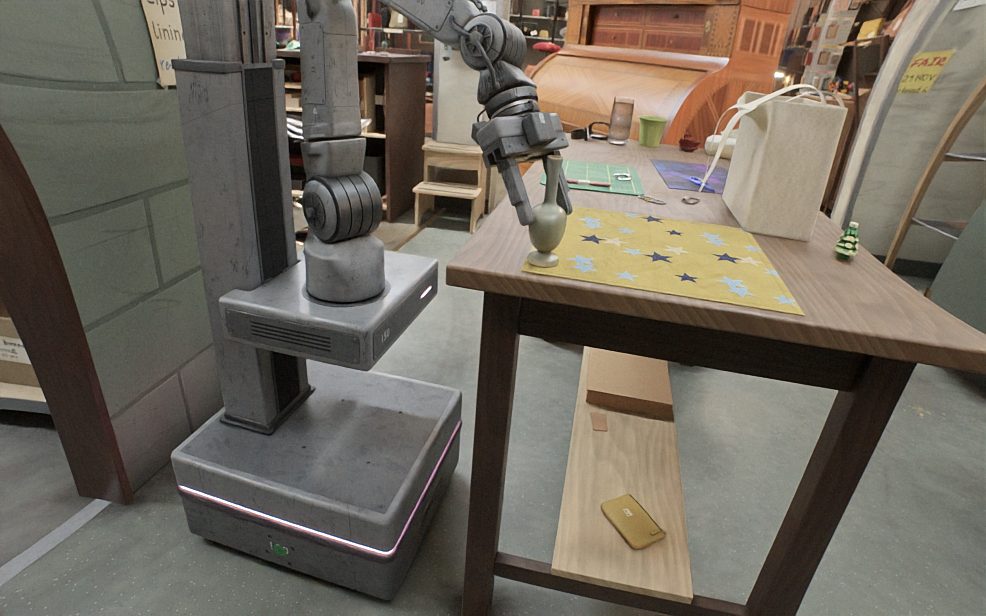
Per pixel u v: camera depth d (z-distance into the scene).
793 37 5.385
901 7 4.116
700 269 0.737
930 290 2.199
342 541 0.995
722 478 1.458
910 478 1.505
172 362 1.315
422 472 1.081
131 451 1.216
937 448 1.642
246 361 1.060
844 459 0.717
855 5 4.466
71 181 0.983
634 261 0.746
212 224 0.950
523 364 1.909
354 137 0.915
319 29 0.822
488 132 0.659
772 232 0.912
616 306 0.658
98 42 1.001
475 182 3.485
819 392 1.880
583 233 0.844
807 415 1.749
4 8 0.898
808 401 1.824
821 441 0.756
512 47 0.670
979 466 1.595
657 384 1.425
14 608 1.042
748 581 1.158
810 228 0.895
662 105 1.865
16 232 0.943
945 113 2.769
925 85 2.736
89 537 1.143
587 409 1.369
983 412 1.853
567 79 2.345
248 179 0.930
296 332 0.929
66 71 0.958
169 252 1.251
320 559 1.030
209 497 1.056
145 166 1.137
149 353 1.234
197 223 0.958
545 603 1.088
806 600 1.127
